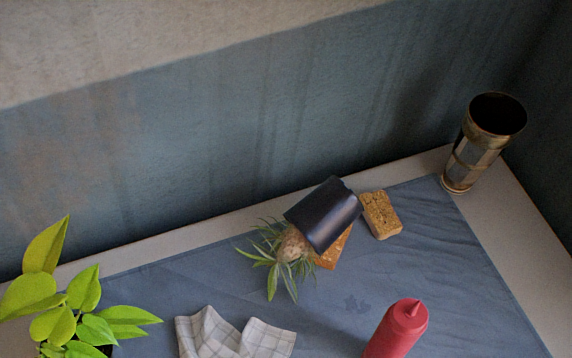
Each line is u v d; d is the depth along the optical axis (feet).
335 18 2.571
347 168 3.668
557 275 3.077
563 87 3.106
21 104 2.399
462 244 3.151
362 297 3.037
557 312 2.996
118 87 2.494
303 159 3.420
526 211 3.230
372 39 2.760
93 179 2.948
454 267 3.098
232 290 3.060
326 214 2.794
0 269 3.345
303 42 2.629
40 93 2.384
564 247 3.472
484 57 3.167
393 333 2.414
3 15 2.045
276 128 3.090
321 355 2.917
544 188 3.469
